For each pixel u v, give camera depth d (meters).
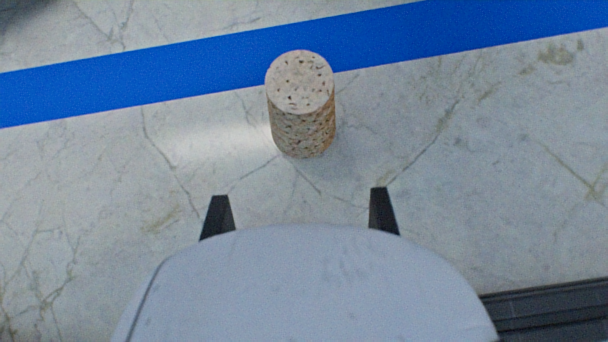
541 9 0.188
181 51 0.194
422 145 0.178
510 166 0.174
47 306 0.173
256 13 0.197
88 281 0.174
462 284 0.067
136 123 0.188
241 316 0.053
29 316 0.172
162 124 0.187
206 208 0.178
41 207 0.182
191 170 0.182
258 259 0.062
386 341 0.050
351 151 0.179
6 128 0.191
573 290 0.143
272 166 0.180
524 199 0.170
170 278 0.065
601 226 0.166
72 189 0.183
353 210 0.174
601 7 0.187
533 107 0.179
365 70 0.187
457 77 0.184
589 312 0.144
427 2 0.192
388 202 0.093
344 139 0.181
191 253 0.069
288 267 0.059
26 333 0.171
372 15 0.193
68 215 0.181
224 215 0.096
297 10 0.196
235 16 0.197
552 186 0.171
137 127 0.188
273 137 0.175
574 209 0.168
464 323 0.058
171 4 0.201
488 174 0.174
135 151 0.185
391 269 0.061
